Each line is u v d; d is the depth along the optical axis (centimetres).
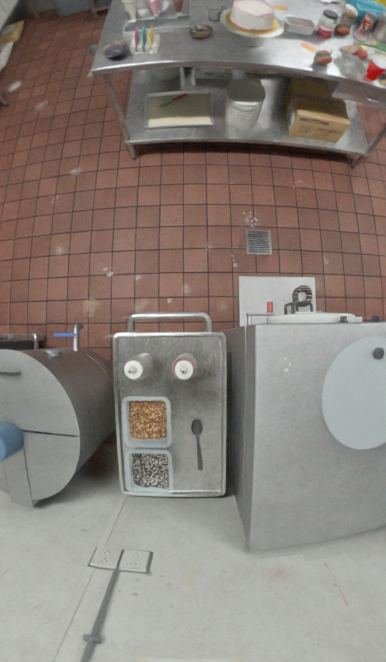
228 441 132.9
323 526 71.5
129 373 85.0
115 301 187.1
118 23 102.1
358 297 187.8
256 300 142.6
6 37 183.8
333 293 187.6
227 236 188.7
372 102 117.1
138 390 103.6
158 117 166.4
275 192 190.0
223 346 102.4
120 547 75.6
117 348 103.7
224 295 187.4
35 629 37.9
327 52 93.8
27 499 85.1
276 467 72.3
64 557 66.8
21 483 85.3
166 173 190.4
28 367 87.1
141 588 58.3
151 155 190.9
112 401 127.6
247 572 64.7
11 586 49.4
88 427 95.7
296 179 190.4
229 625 45.8
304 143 167.0
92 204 189.5
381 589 47.9
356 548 67.4
